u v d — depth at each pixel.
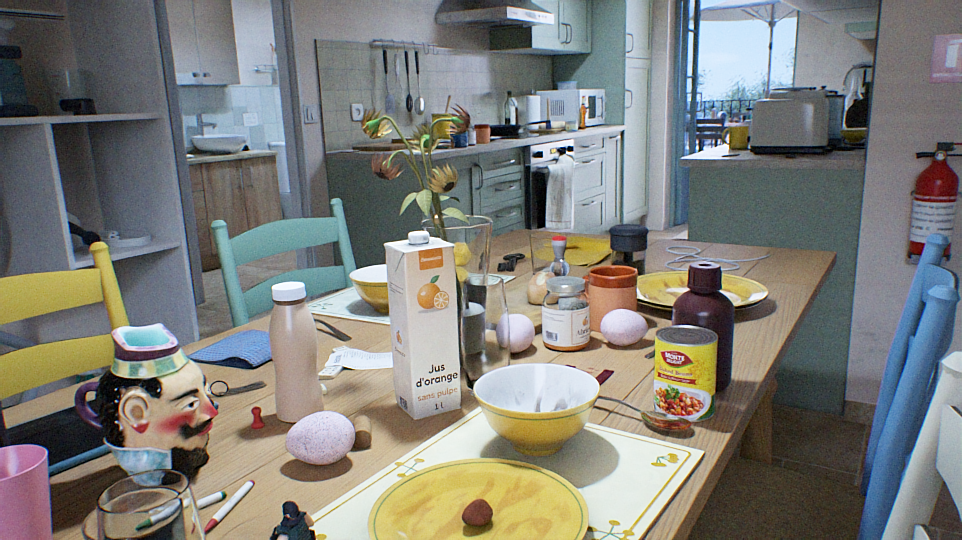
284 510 0.549
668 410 0.908
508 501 0.716
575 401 0.865
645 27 5.669
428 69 4.262
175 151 4.100
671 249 1.889
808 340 2.615
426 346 0.916
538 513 0.694
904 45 2.250
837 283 2.524
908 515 0.695
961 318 2.333
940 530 1.940
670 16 5.773
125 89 2.414
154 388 0.757
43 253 2.195
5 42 2.122
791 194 2.536
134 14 2.308
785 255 1.783
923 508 0.687
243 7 5.768
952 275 1.037
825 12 3.053
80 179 2.577
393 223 3.476
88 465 0.844
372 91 3.853
